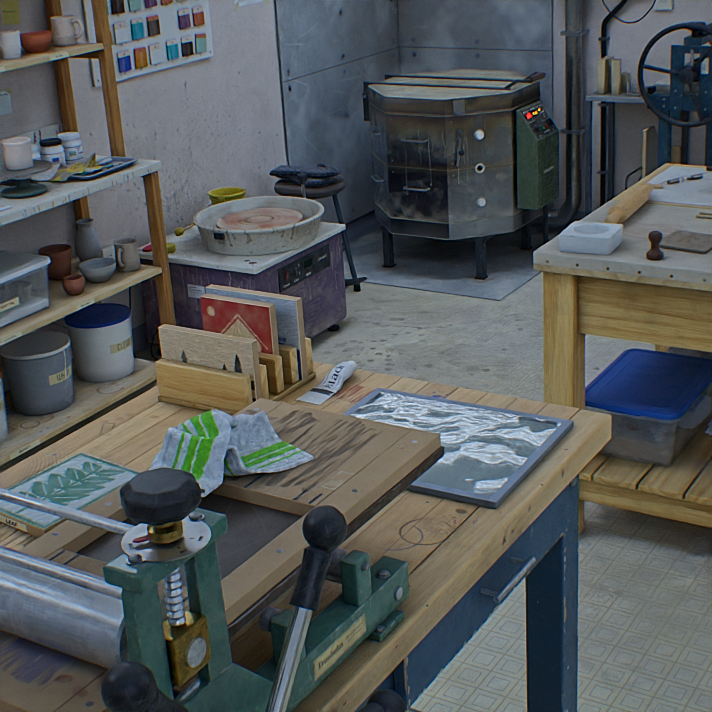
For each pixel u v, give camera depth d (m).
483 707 2.830
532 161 5.433
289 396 2.237
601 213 3.497
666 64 5.710
